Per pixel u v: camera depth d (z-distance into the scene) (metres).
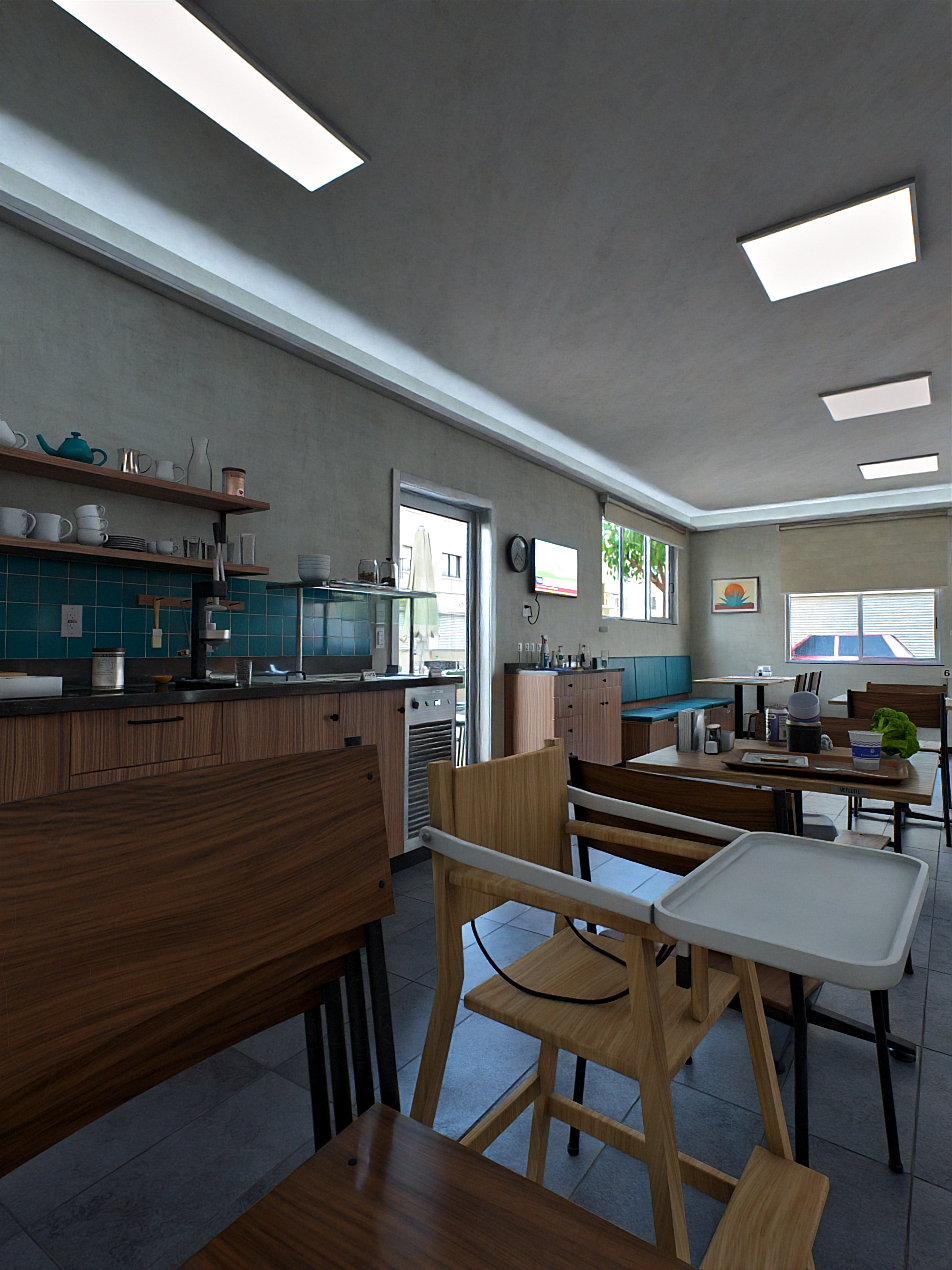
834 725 2.458
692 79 2.064
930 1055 1.846
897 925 0.761
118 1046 0.587
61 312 2.591
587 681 5.275
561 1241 0.581
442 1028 0.959
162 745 2.229
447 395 4.547
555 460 5.571
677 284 3.185
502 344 3.804
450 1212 0.608
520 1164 1.438
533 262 3.005
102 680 2.272
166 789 0.615
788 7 1.848
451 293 3.265
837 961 0.640
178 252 2.959
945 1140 1.536
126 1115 1.590
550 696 4.850
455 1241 0.580
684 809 1.284
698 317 3.499
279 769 0.714
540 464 5.505
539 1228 0.593
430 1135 0.700
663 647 7.892
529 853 1.146
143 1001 0.569
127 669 2.746
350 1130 0.707
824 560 7.817
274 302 3.366
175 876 0.609
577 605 6.094
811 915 0.784
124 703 2.089
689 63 2.010
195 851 0.628
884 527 7.499
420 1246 0.575
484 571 4.956
